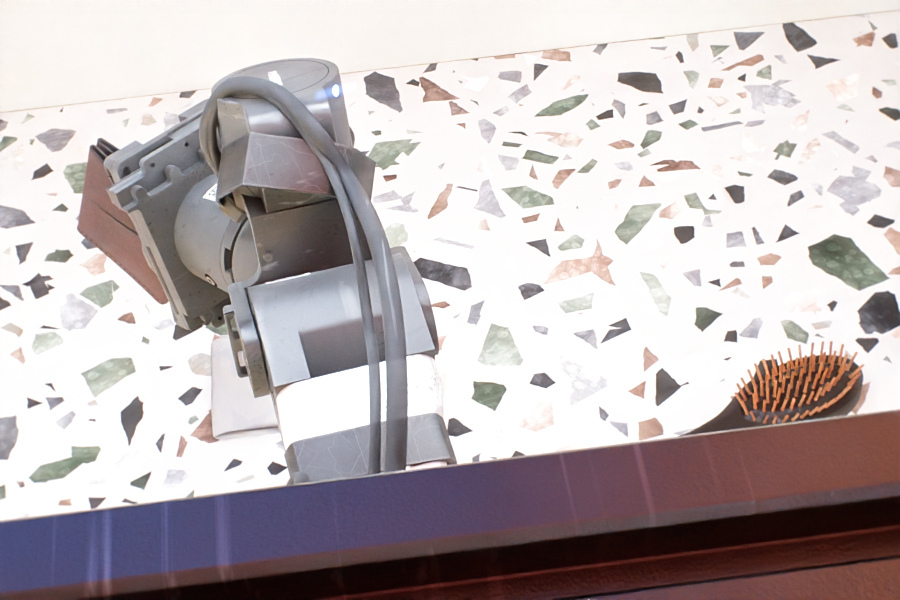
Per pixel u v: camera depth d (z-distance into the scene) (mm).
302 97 712
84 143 1553
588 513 236
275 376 667
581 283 1397
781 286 1383
